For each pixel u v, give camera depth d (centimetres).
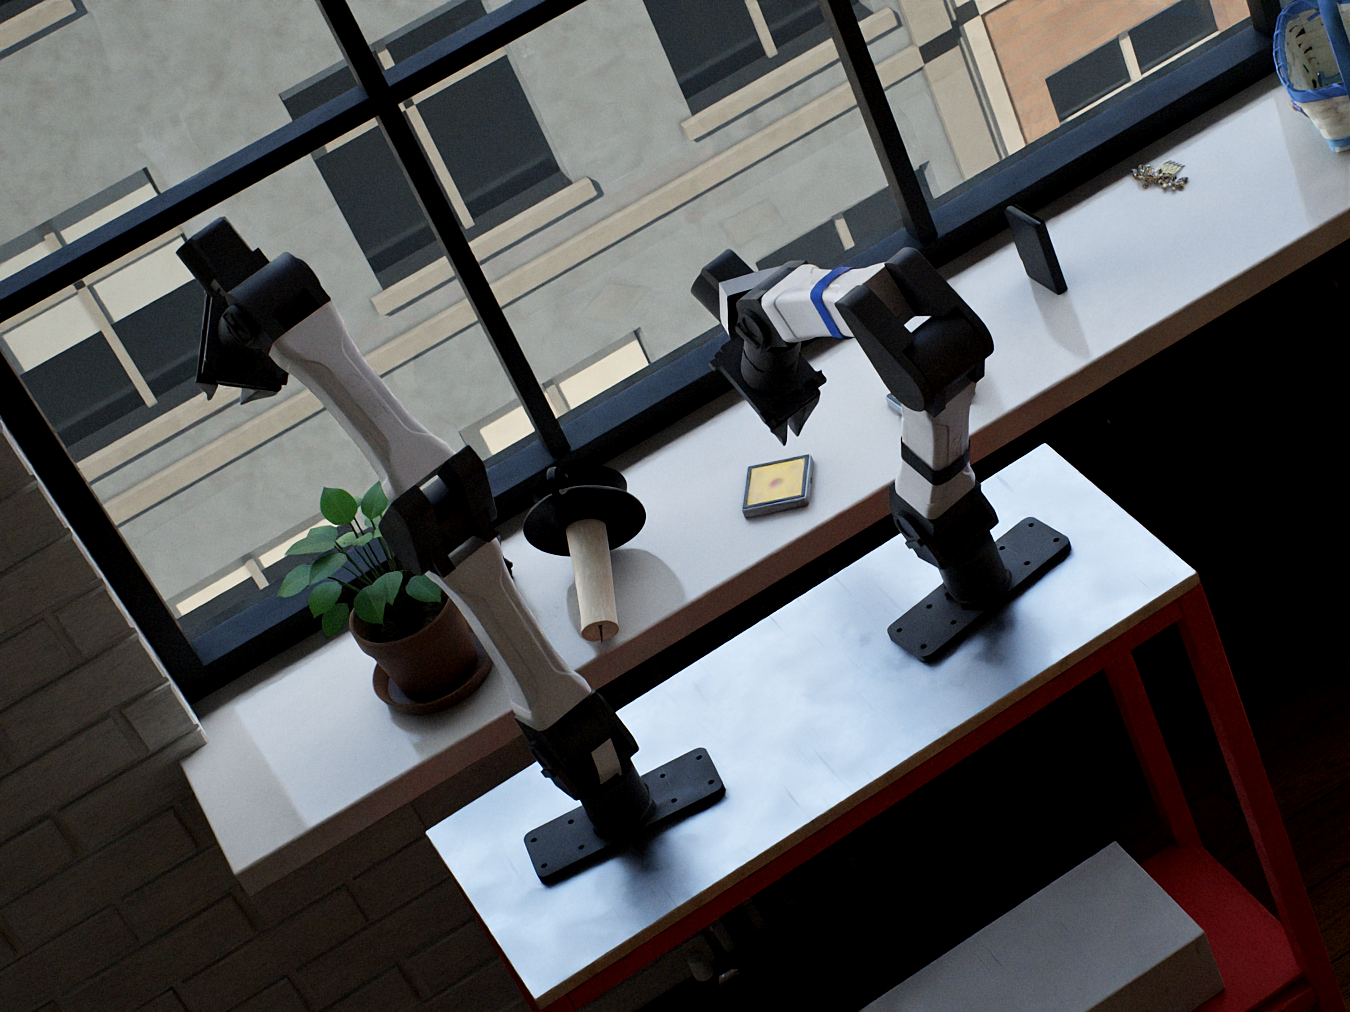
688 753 293.8
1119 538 298.8
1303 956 325.7
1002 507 308.2
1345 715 386.0
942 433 277.2
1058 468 310.0
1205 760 387.9
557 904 285.3
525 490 339.4
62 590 310.3
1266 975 330.2
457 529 271.9
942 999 329.2
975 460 326.6
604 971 279.3
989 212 349.7
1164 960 323.6
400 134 312.5
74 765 320.6
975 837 368.7
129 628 315.9
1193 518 366.4
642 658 319.2
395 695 321.6
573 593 326.0
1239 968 332.1
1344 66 329.2
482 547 273.9
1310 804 376.5
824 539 322.5
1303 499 373.1
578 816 292.1
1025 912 334.9
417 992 357.8
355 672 327.8
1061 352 330.3
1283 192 339.3
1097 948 327.5
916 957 378.4
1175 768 388.6
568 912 284.0
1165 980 325.2
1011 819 370.0
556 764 283.2
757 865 282.0
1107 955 326.3
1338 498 375.7
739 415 340.7
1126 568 295.1
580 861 287.7
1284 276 333.8
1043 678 288.2
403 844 346.4
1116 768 389.1
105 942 333.5
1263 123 350.8
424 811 345.4
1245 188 342.3
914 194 344.9
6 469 300.9
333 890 344.7
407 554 271.5
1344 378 376.3
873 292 269.0
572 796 284.0
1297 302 348.1
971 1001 327.7
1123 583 293.6
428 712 317.7
